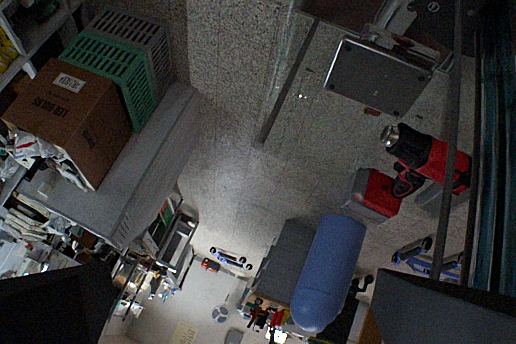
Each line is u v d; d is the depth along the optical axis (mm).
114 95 1800
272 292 3506
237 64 2062
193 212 5019
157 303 7469
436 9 342
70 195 2007
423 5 345
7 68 1623
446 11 339
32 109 1607
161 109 2328
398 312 62
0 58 1543
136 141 2208
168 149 2347
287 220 3860
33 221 1938
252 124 2547
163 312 7397
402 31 588
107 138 1912
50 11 1753
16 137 1545
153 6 1887
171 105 2349
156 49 1965
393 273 68
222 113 2574
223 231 5255
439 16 347
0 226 1939
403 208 2708
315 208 3336
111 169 2108
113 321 5912
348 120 2102
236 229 4904
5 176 1911
